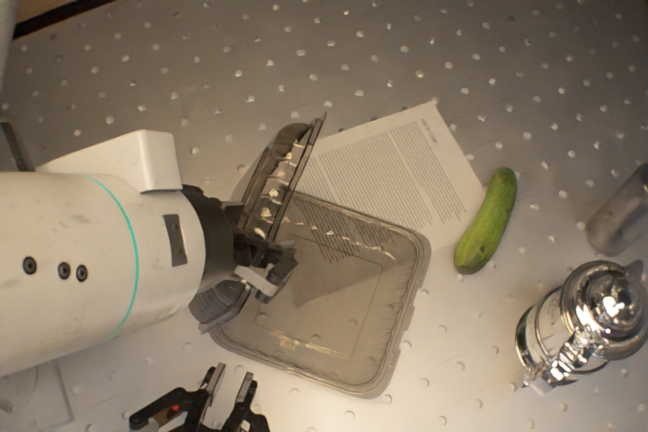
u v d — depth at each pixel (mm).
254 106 883
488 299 795
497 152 869
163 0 952
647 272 813
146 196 348
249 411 530
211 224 419
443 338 776
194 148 861
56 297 264
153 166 347
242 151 858
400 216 830
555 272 810
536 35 947
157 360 758
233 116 877
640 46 952
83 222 287
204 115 877
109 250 299
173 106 881
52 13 1708
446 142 871
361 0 958
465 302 793
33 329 256
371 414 743
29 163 334
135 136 342
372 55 920
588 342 610
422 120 882
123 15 940
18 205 254
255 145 862
